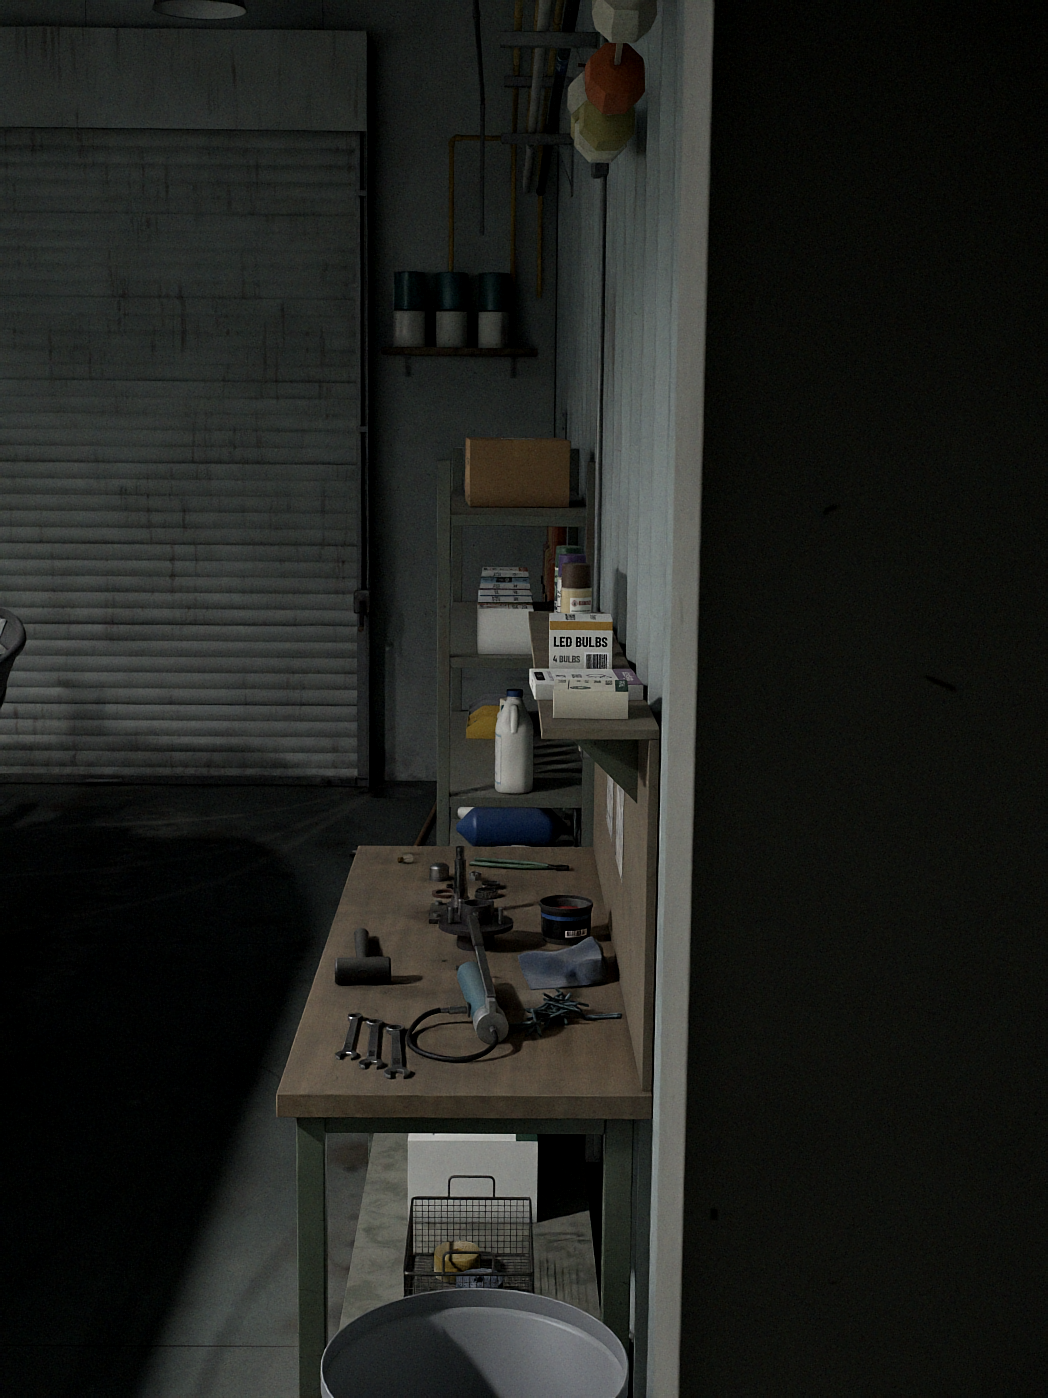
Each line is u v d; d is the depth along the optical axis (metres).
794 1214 0.666
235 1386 3.889
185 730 9.930
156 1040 5.983
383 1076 3.255
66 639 9.872
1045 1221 0.668
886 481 0.625
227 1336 4.097
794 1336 0.673
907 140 0.608
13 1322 4.149
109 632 9.859
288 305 9.664
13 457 9.756
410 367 9.763
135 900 7.651
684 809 0.672
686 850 0.663
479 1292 3.108
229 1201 4.787
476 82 9.548
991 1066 0.658
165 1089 5.559
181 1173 4.957
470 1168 4.249
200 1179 4.920
